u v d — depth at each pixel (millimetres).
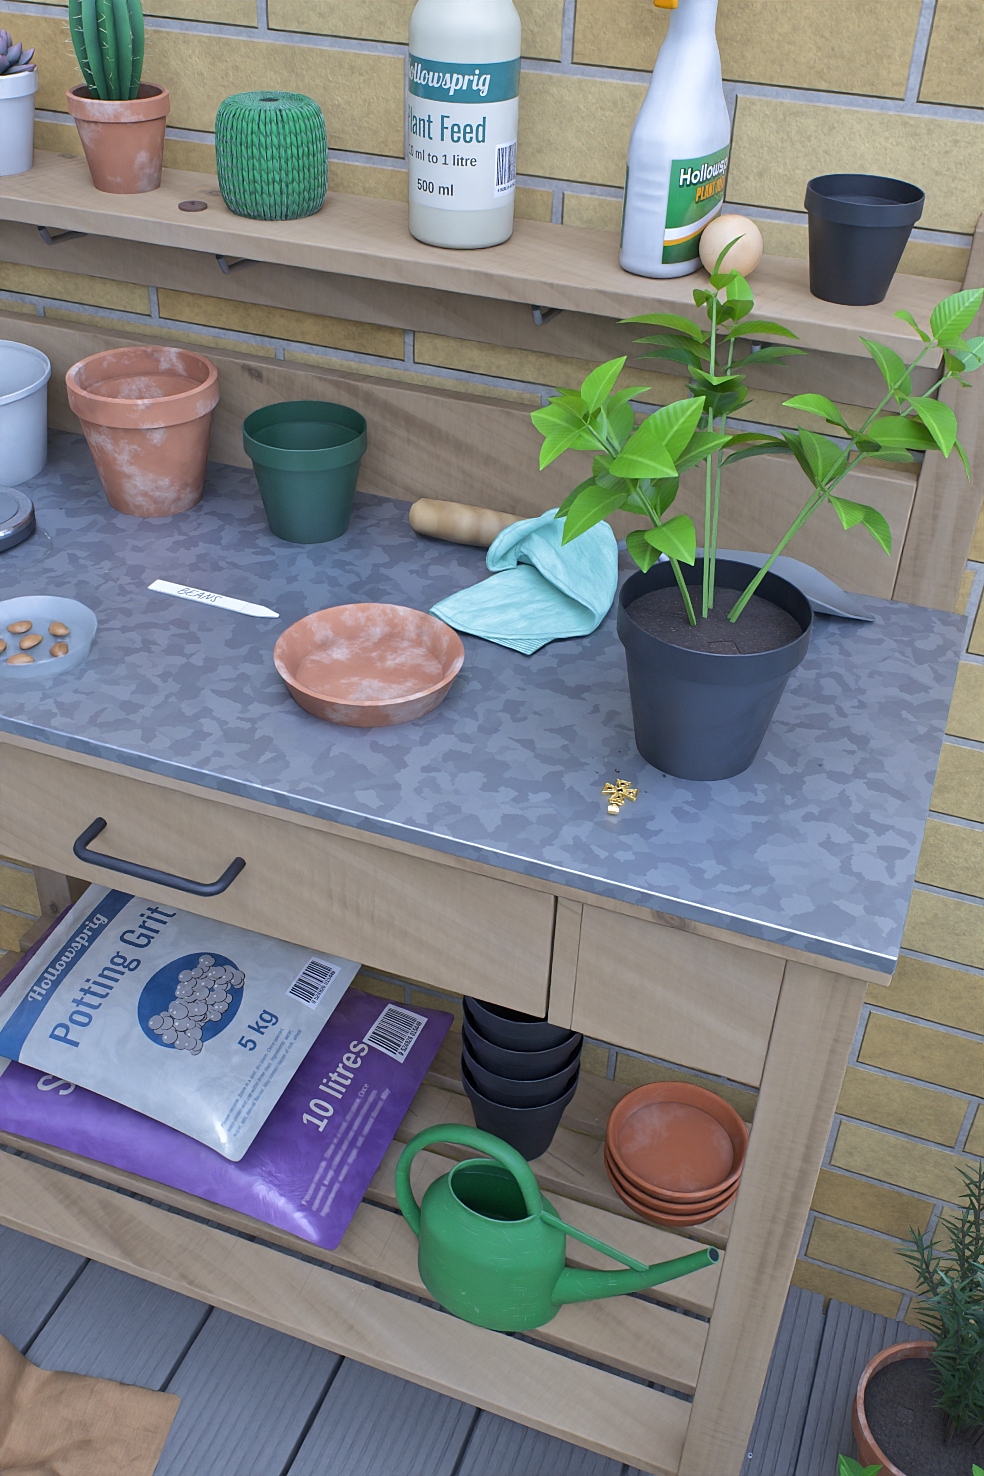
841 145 925
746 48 914
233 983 1308
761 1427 1421
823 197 852
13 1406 1403
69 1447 1370
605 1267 1258
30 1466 1351
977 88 880
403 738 874
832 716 908
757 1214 900
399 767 850
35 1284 1521
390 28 987
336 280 1070
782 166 944
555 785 841
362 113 1026
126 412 1027
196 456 1082
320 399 1111
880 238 854
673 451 739
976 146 897
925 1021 1289
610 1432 1138
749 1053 830
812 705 918
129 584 1013
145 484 1074
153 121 1004
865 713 912
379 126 1026
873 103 905
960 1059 1298
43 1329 1480
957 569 1003
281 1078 1263
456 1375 1172
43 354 1147
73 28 980
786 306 880
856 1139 1399
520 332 1040
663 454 700
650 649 794
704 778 847
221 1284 1232
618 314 902
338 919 895
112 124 992
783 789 845
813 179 882
